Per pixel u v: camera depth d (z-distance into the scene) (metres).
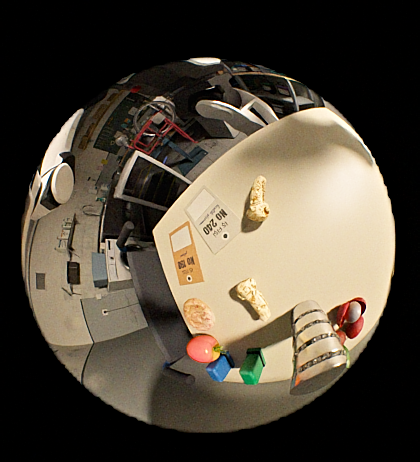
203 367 0.236
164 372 0.157
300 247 0.111
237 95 0.114
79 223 1.067
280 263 0.125
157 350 0.445
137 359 0.326
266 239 0.138
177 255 0.232
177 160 1.617
